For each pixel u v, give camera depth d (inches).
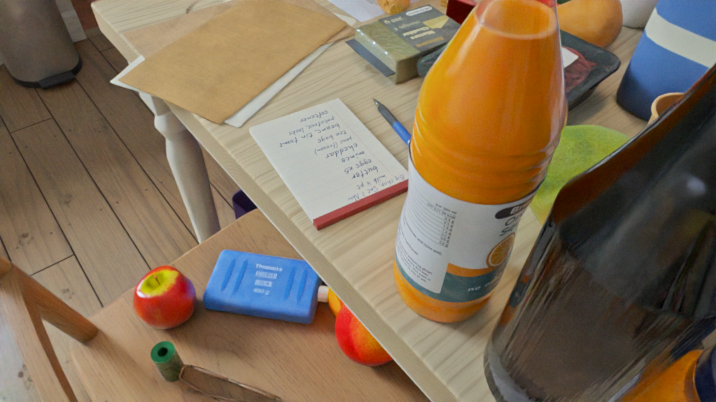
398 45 22.53
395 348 14.96
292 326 27.31
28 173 58.90
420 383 14.69
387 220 17.20
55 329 45.73
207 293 27.19
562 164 13.85
